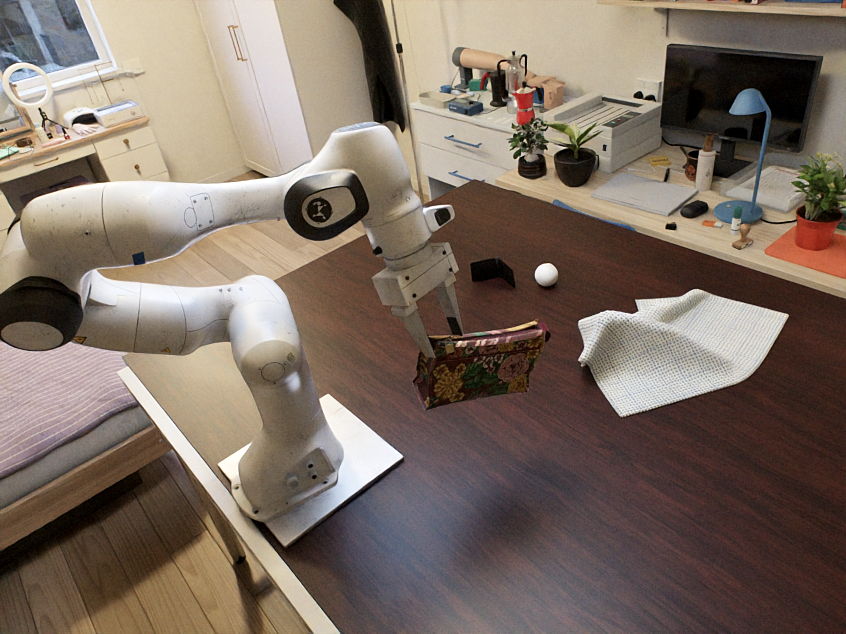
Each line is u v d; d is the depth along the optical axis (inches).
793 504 42.14
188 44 177.85
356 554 43.20
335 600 40.69
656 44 102.51
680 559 39.98
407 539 43.63
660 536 41.42
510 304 64.54
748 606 37.16
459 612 38.99
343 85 159.57
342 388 57.31
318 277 73.85
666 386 52.15
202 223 34.50
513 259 71.55
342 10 149.27
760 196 88.03
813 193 72.76
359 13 148.14
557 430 49.92
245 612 79.34
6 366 96.39
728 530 41.18
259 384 39.22
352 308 67.66
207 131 189.97
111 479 88.56
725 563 39.42
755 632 35.96
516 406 52.64
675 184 93.49
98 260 31.68
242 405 57.19
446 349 37.05
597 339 52.02
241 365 38.57
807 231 75.07
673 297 61.80
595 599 38.58
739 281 62.75
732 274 63.85
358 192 32.56
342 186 32.13
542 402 52.63
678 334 52.11
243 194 36.06
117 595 83.74
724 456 45.92
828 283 70.92
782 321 56.90
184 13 174.38
